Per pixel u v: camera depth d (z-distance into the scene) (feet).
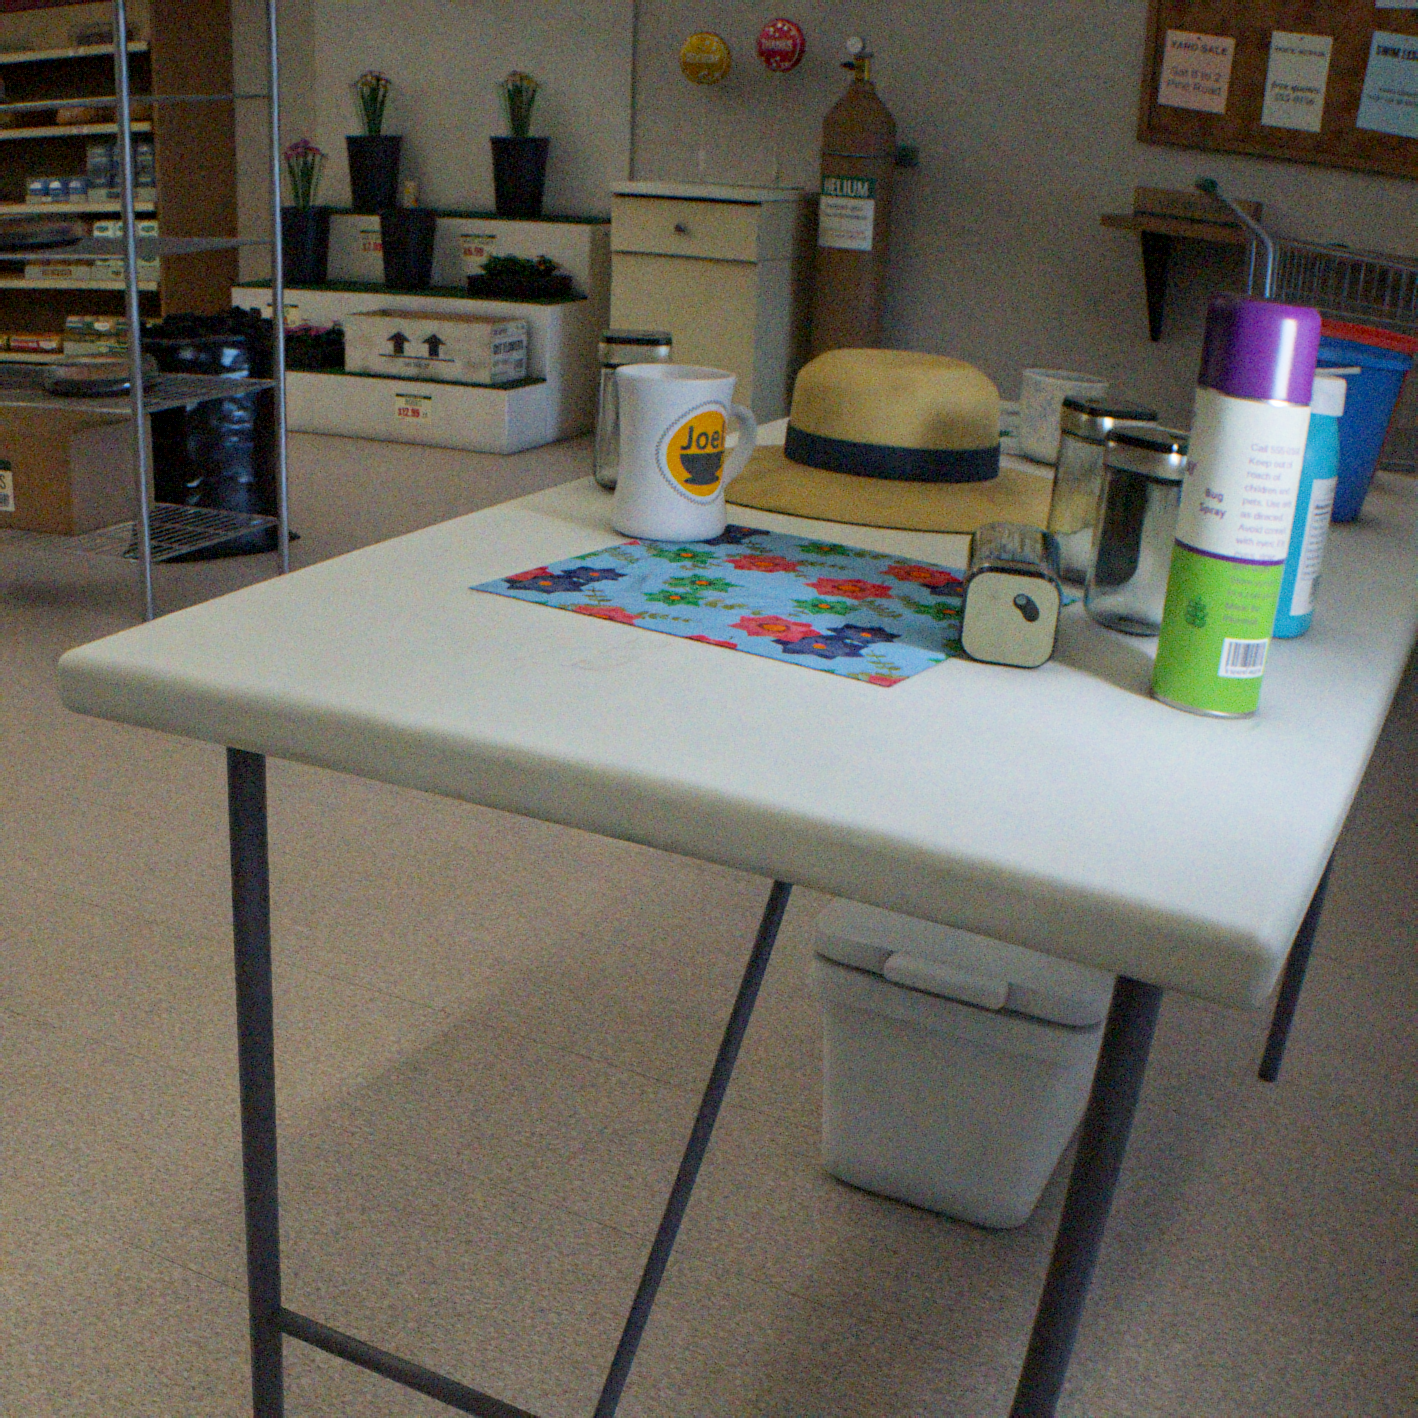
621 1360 3.970
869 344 16.884
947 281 16.736
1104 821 2.637
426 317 18.502
